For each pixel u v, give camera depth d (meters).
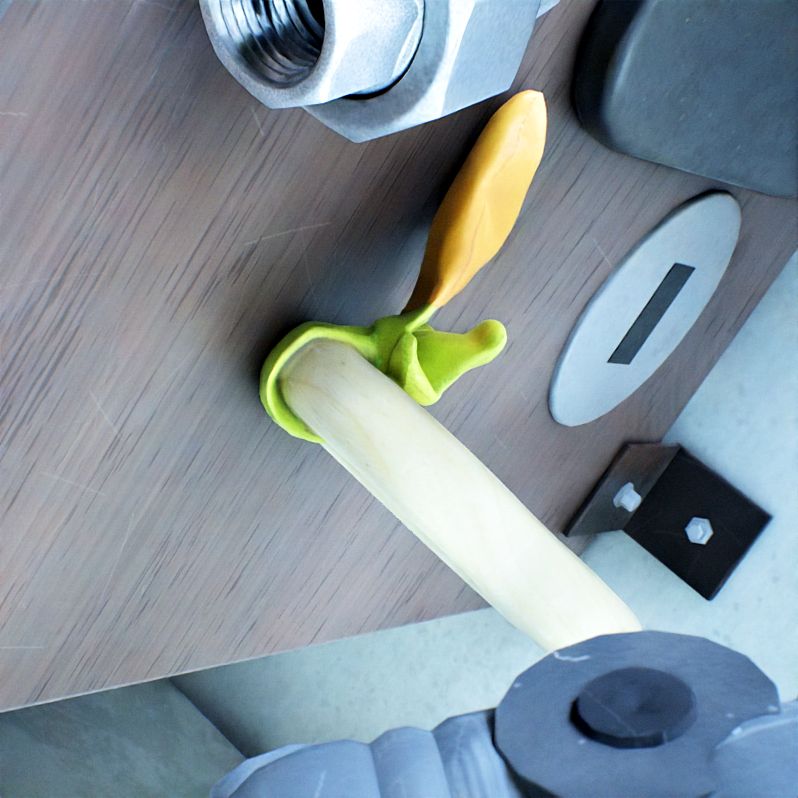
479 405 0.418
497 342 0.312
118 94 0.245
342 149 0.299
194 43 0.251
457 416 0.412
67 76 0.235
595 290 0.428
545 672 0.075
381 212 0.323
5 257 0.249
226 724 0.651
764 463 0.552
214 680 0.654
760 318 0.553
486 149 0.314
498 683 0.597
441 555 0.344
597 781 0.068
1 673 0.325
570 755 0.070
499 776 0.070
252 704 0.646
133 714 0.604
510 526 0.291
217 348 0.309
